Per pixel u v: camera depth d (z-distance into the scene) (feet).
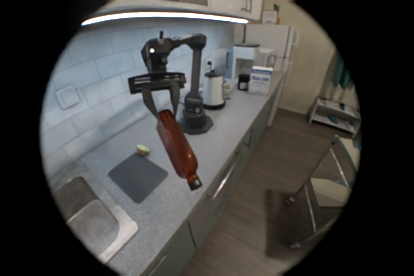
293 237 3.434
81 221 1.788
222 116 2.903
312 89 7.502
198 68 2.217
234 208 4.274
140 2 1.169
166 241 1.206
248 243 3.466
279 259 3.047
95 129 2.204
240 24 5.198
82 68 1.753
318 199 2.910
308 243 3.209
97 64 1.906
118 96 2.366
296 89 8.039
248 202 4.398
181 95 3.753
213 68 4.635
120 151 2.189
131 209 1.452
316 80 7.139
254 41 5.656
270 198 4.445
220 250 3.383
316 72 6.935
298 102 8.350
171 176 1.788
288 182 4.857
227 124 2.664
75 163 1.981
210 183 1.690
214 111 3.084
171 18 2.662
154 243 1.191
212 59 4.410
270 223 3.826
